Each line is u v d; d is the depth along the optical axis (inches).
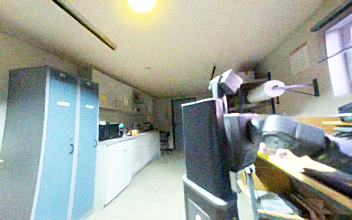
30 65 56.53
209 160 16.06
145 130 132.38
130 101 107.35
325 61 45.22
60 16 44.02
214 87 23.37
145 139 110.35
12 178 45.20
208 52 68.14
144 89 134.74
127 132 108.63
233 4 41.81
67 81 52.67
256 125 17.23
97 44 57.68
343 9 39.63
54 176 46.75
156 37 54.16
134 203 64.80
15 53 53.18
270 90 52.54
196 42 58.99
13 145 46.81
